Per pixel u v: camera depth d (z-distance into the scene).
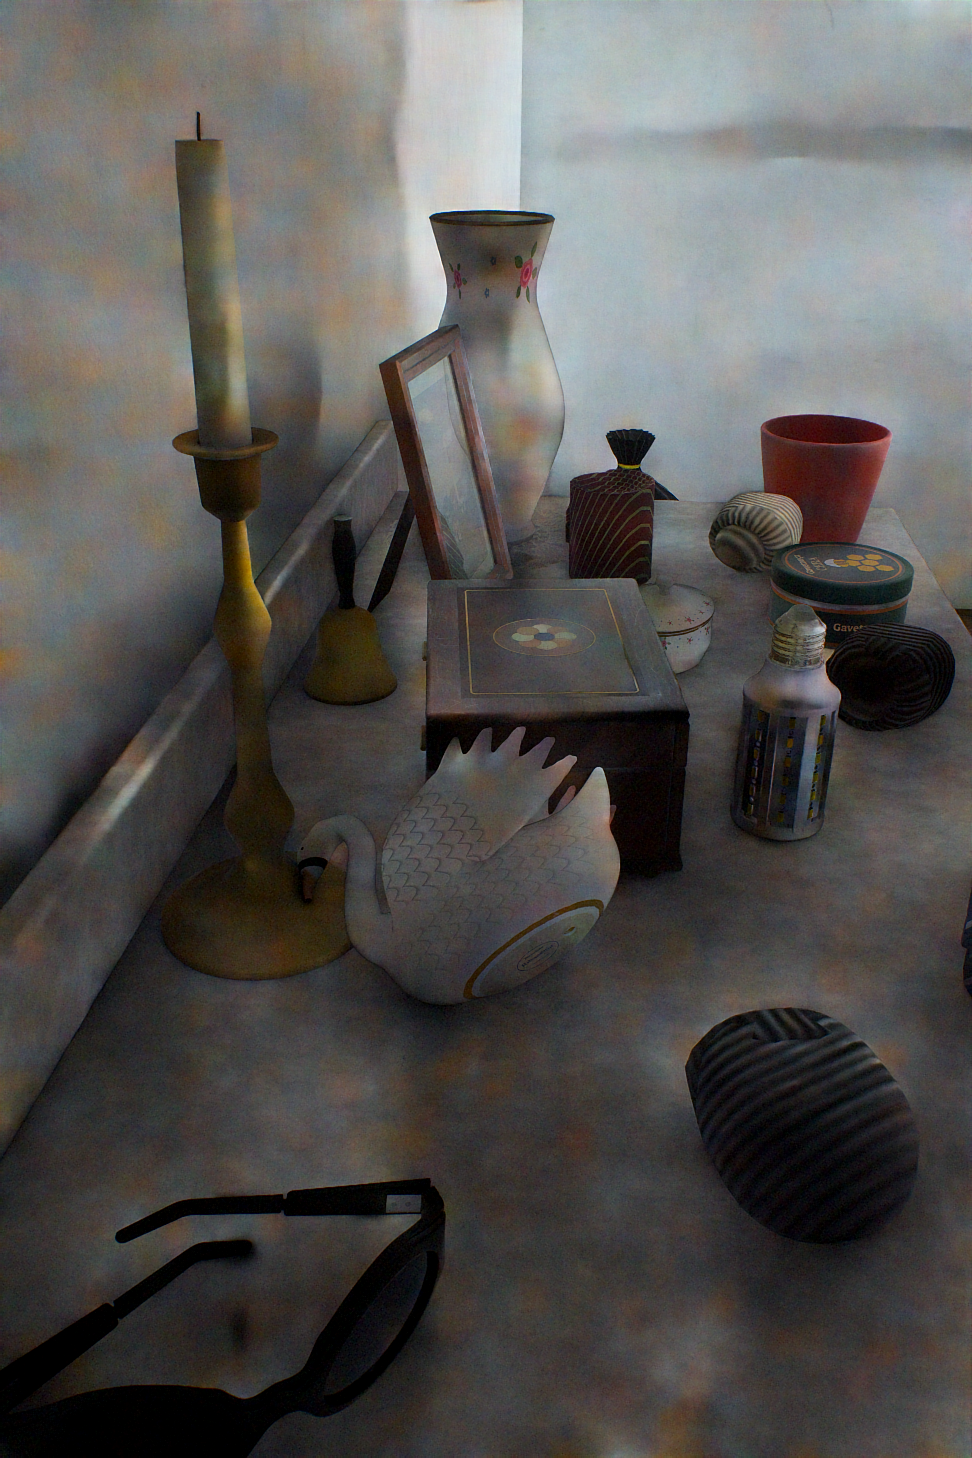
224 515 0.515
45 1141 0.484
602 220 2.945
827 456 1.053
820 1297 0.425
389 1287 0.382
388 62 1.311
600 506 0.987
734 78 2.789
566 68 2.812
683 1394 0.393
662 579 0.872
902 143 2.814
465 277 1.006
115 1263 0.435
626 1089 0.512
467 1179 0.469
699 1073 0.465
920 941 0.602
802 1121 0.424
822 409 3.088
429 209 1.627
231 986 0.568
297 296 0.996
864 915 0.620
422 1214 0.424
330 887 0.610
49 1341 0.374
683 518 1.185
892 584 0.892
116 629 0.665
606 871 0.532
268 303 0.916
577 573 1.026
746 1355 0.405
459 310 1.021
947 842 0.681
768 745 0.657
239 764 0.573
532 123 2.868
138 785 0.593
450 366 0.950
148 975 0.575
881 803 0.717
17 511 0.548
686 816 0.703
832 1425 0.384
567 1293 0.425
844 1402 0.391
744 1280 0.430
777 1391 0.394
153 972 0.577
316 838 0.602
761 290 2.980
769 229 2.919
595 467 3.206
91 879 0.541
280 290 0.946
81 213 0.596
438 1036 0.539
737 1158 0.433
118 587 0.665
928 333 2.986
